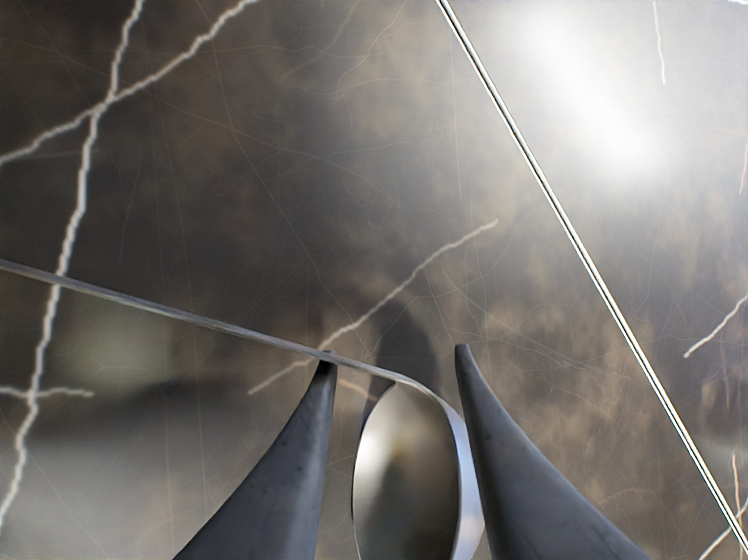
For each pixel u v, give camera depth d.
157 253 0.174
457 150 0.222
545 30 0.241
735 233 0.299
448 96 0.220
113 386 0.169
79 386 0.165
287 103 0.191
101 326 0.167
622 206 0.262
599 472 0.258
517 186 0.235
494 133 0.230
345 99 0.201
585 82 0.251
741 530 0.305
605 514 0.260
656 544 0.275
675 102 0.277
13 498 0.158
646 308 0.270
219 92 0.182
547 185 0.243
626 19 0.262
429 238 0.217
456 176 0.222
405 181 0.212
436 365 0.219
